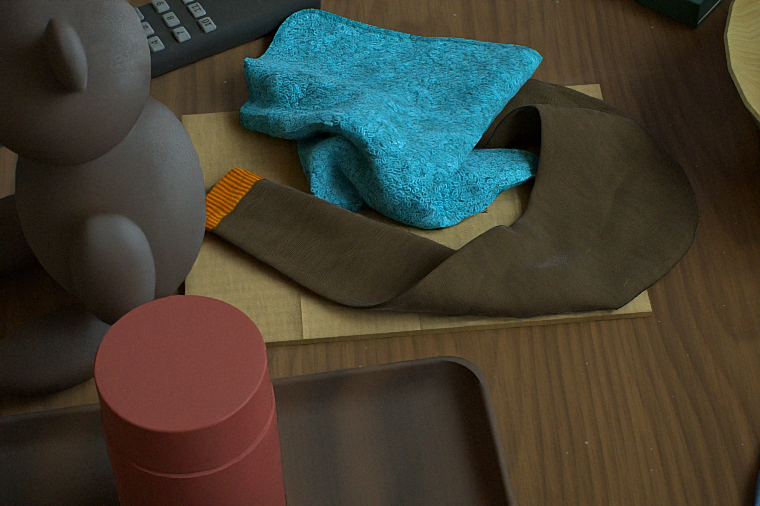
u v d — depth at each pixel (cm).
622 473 89.2
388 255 96.4
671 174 101.4
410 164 97.6
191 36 107.6
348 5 111.7
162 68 107.2
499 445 88.0
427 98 103.9
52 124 81.5
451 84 104.5
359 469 89.1
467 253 94.3
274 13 109.0
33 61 81.0
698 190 101.1
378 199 98.2
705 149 103.2
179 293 97.2
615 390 92.4
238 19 108.5
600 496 88.4
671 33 109.4
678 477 89.0
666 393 92.2
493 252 94.9
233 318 79.4
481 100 102.7
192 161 89.6
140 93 83.7
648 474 89.1
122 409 76.3
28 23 81.5
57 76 79.8
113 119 82.6
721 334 94.6
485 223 99.4
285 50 108.5
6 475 89.4
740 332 94.7
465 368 91.2
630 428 90.9
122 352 78.3
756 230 99.2
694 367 93.3
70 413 90.0
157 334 78.9
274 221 98.6
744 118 104.7
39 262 97.4
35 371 90.4
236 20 108.4
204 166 102.7
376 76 106.3
